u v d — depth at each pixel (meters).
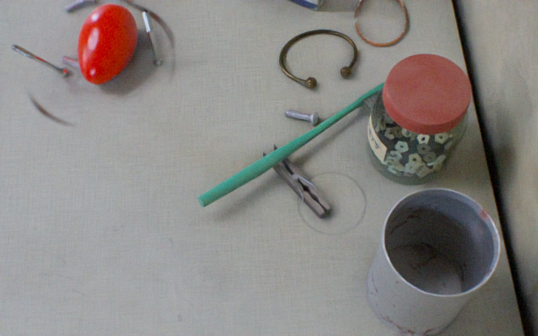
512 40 0.557
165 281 0.564
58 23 0.673
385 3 0.679
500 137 0.598
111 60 0.615
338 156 0.609
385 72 0.645
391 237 0.538
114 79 0.646
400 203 0.480
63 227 0.585
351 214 0.586
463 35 0.684
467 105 0.521
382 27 0.667
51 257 0.574
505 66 0.576
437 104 0.522
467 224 0.501
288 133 0.620
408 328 0.529
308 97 0.635
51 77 0.648
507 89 0.575
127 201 0.594
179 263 0.570
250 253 0.573
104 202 0.594
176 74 0.647
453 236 0.530
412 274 0.561
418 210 0.508
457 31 0.664
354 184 0.598
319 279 0.563
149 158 0.611
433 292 0.554
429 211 0.510
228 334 0.545
